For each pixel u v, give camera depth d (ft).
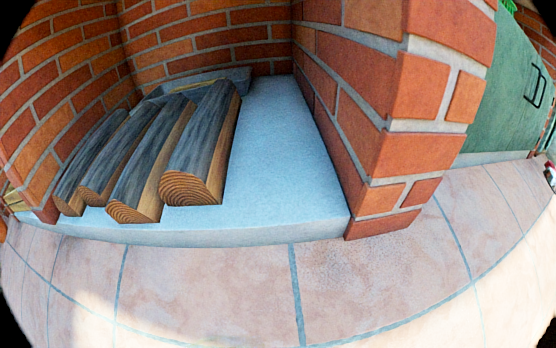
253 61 2.008
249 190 0.934
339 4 0.553
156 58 1.734
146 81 1.915
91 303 0.577
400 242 0.892
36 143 0.544
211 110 1.068
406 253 0.843
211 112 1.054
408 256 0.829
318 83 1.102
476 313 0.479
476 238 0.801
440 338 0.473
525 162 1.267
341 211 0.830
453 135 0.490
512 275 0.508
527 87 0.528
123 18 1.195
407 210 0.815
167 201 0.842
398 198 0.703
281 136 1.229
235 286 0.793
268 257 0.896
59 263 0.680
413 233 0.916
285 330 0.647
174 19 1.446
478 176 1.166
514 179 1.085
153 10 1.282
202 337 0.604
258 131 1.281
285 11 1.588
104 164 0.874
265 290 0.781
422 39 0.292
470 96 0.379
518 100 0.651
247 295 0.763
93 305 0.573
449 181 1.156
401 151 0.525
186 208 0.868
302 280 0.809
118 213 0.726
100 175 0.827
